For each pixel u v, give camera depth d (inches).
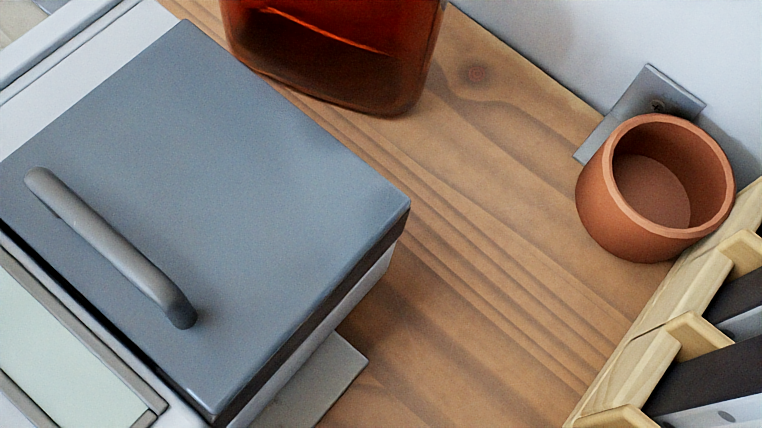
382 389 10.36
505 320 10.97
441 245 11.34
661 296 10.72
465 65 12.75
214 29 12.46
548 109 12.58
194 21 12.48
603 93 12.52
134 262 6.68
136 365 7.38
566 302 11.20
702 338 8.83
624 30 11.14
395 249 11.23
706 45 10.29
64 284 8.47
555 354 10.85
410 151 11.94
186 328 7.52
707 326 8.77
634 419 8.23
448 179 11.81
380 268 10.03
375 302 10.86
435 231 11.42
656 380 9.05
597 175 10.87
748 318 8.51
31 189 6.96
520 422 10.39
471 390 10.50
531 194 11.88
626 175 12.00
